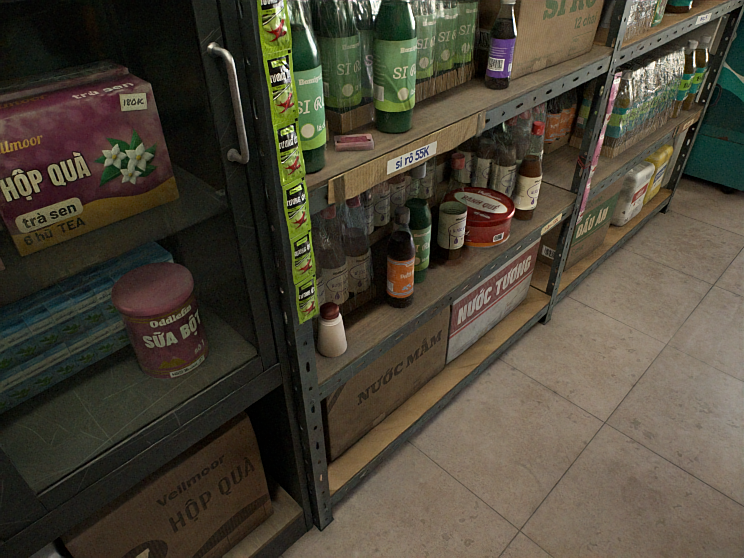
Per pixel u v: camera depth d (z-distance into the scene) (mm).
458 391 1582
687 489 1389
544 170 1745
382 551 1275
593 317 1919
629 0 1272
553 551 1269
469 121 1009
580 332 1859
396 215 1085
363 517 1342
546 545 1280
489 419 1573
